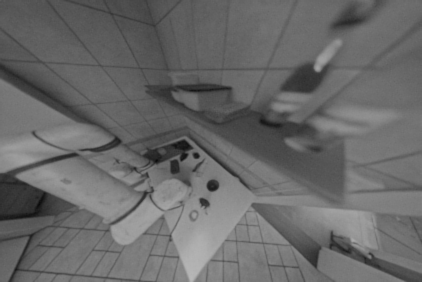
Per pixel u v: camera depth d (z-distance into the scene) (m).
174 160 0.878
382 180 0.231
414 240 1.017
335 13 0.159
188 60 0.494
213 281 0.774
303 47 0.203
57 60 0.432
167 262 0.844
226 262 0.855
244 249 0.923
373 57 0.157
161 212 0.450
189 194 0.649
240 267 0.835
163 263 0.838
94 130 0.363
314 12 0.171
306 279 0.797
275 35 0.222
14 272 0.776
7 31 0.341
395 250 0.951
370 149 0.216
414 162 0.185
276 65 0.251
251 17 0.234
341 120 0.109
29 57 0.392
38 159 0.280
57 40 0.403
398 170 0.205
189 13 0.344
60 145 0.310
